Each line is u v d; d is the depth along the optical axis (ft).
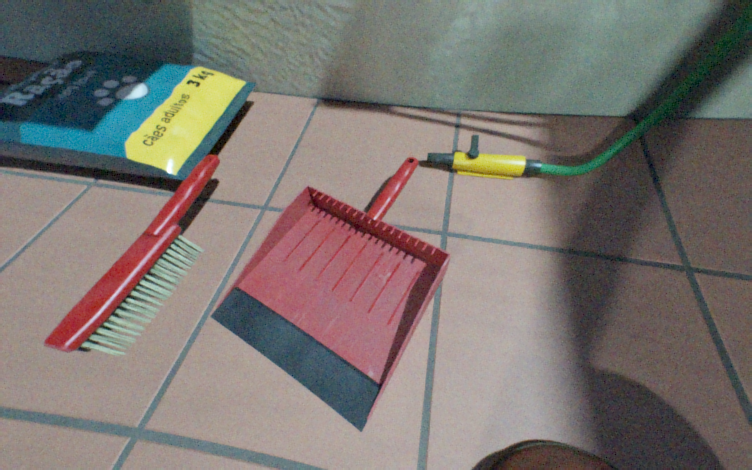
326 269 1.459
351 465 1.079
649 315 1.298
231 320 1.360
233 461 1.108
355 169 1.827
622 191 1.633
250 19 1.896
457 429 1.114
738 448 1.082
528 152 1.822
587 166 1.614
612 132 1.864
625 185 1.652
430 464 1.069
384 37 1.804
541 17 1.598
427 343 1.267
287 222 1.550
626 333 1.263
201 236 1.619
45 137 1.682
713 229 1.493
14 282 1.536
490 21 1.645
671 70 1.705
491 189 1.688
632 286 1.363
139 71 1.902
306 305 1.367
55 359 1.336
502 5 1.585
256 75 2.195
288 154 1.925
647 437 1.095
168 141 1.676
